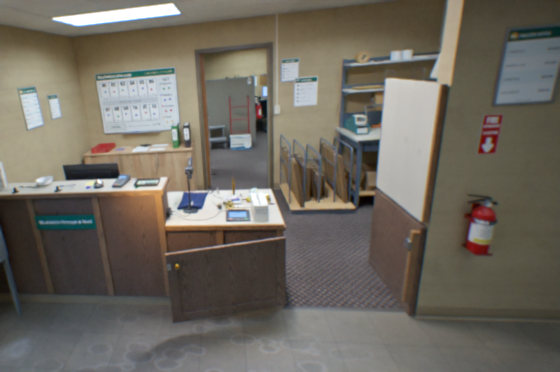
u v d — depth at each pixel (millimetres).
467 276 2087
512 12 1639
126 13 3020
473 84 1758
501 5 1637
